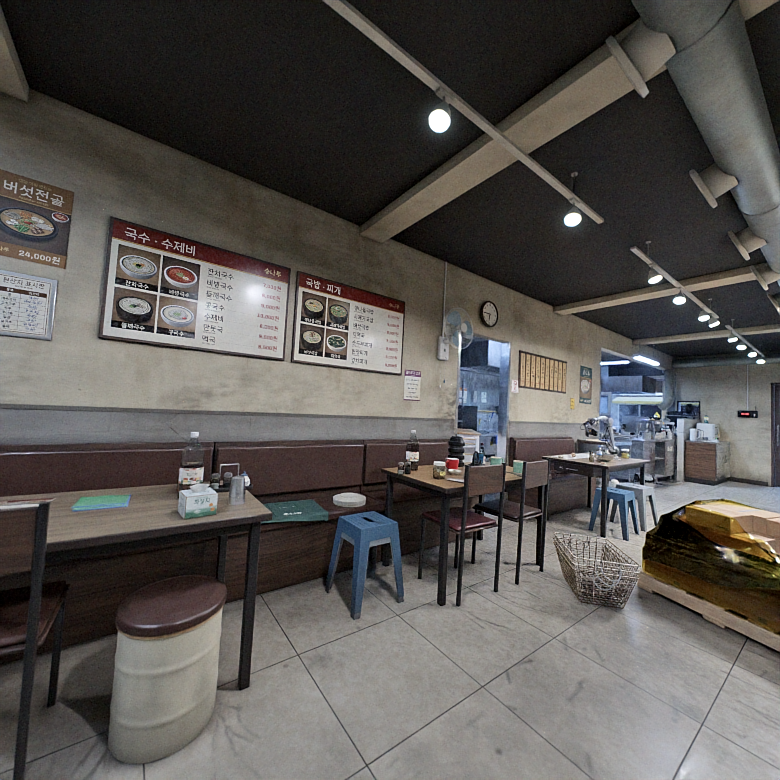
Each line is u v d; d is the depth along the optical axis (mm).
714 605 2062
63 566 1592
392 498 2616
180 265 2208
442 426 3623
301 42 1519
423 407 3470
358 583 1948
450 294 3718
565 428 5158
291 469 2556
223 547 1915
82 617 1630
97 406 1977
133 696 1116
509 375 4334
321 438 2801
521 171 2252
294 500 2606
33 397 1823
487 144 1938
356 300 2988
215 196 2354
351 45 1521
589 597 2187
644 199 2469
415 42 1494
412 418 3373
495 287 4187
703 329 5766
